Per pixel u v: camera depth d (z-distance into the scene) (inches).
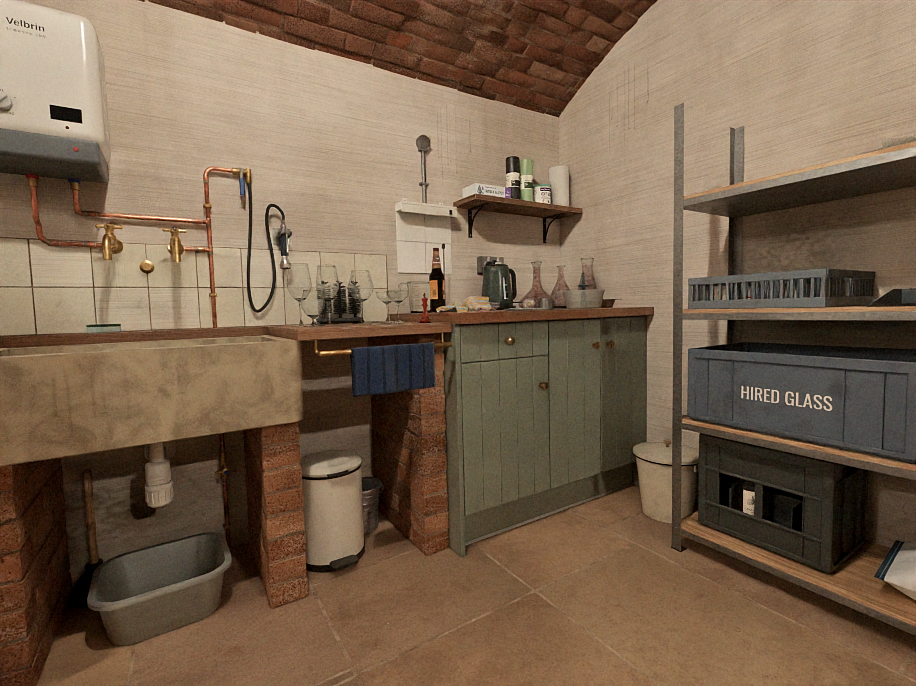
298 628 51.71
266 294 70.92
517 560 64.49
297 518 56.19
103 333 58.46
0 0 46.97
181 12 63.53
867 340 59.16
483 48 82.12
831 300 50.40
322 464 63.20
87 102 51.01
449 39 78.81
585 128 96.48
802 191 55.48
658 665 45.11
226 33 66.62
